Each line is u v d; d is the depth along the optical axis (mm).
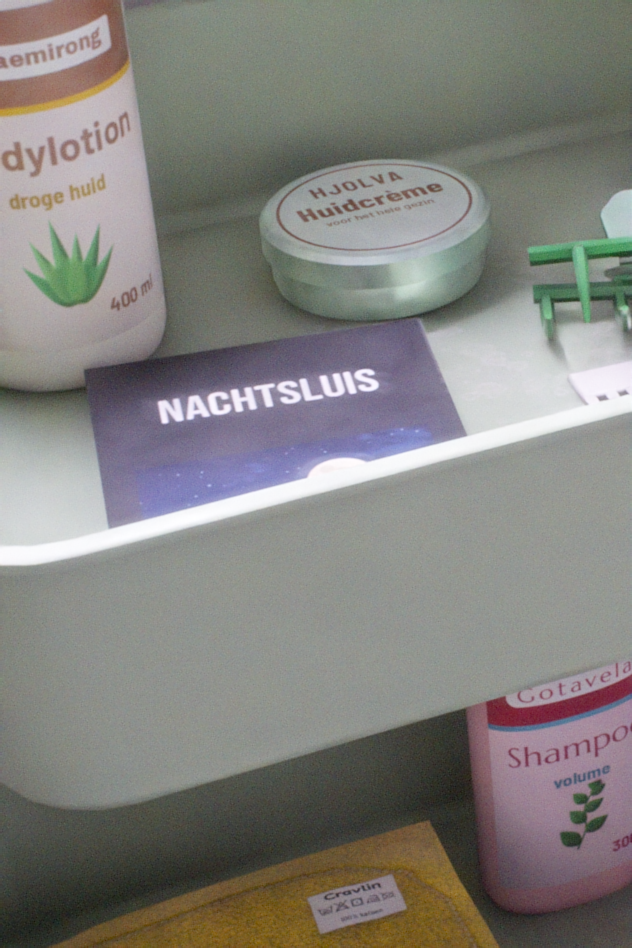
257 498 585
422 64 901
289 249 815
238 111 882
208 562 589
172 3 858
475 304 828
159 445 736
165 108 872
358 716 633
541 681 653
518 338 807
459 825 1072
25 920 1022
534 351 799
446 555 616
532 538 624
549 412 766
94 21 738
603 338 803
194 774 623
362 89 897
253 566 595
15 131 740
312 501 588
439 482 603
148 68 863
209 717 615
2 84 731
